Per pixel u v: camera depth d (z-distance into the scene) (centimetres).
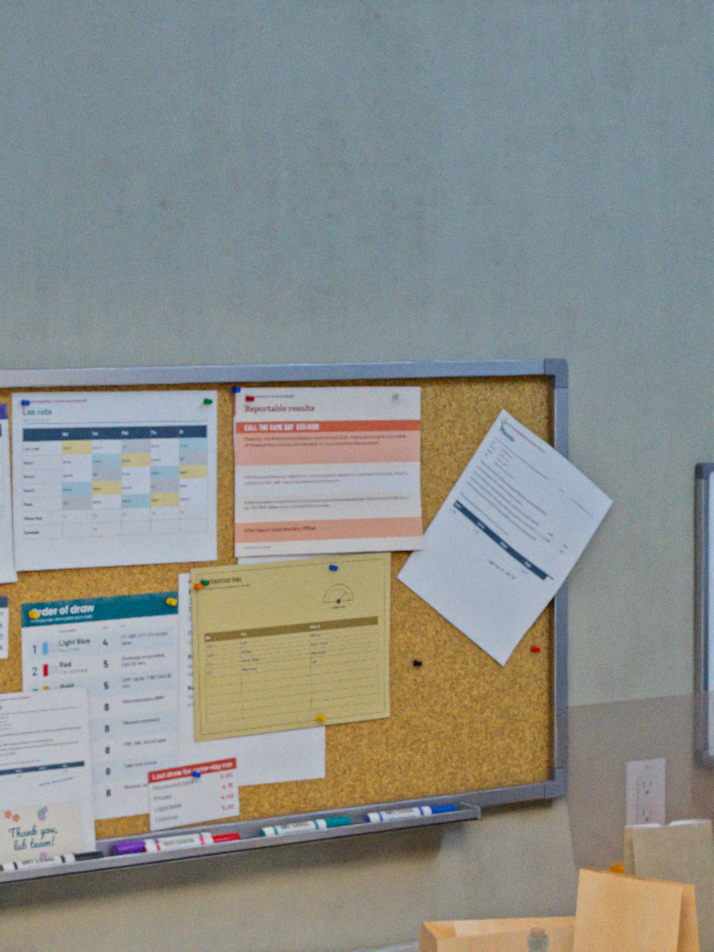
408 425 323.1
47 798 297.9
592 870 298.5
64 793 299.1
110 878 306.0
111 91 300.0
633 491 345.0
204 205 307.4
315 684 318.0
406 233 323.1
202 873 312.7
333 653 319.1
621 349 342.5
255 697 313.4
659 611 348.6
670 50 344.0
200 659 309.0
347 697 320.6
